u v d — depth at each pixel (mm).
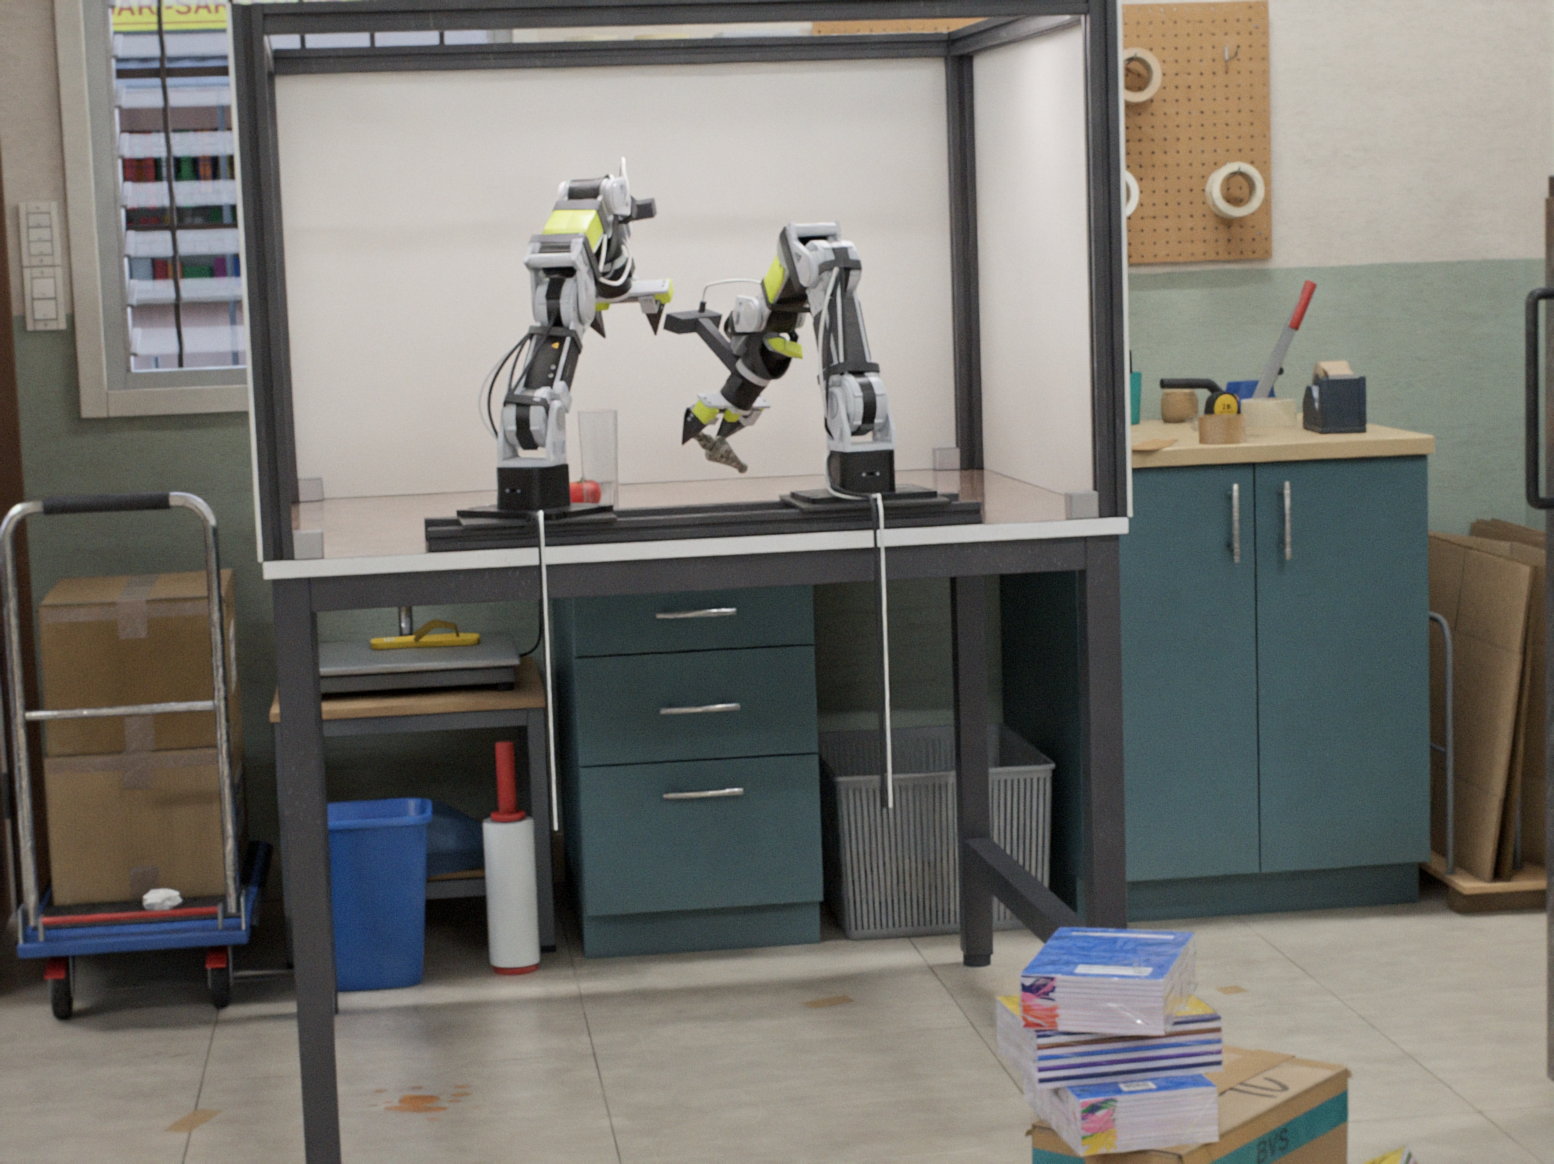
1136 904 5149
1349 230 5683
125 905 4883
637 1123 4088
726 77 4693
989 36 4421
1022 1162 3859
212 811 4912
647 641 4905
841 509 3872
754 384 4223
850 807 5047
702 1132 4037
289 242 4613
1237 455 4982
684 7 3773
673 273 4716
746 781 4956
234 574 5291
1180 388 5508
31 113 5324
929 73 4745
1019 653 5518
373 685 5063
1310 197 5665
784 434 4777
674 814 4946
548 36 5432
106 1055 4531
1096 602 3958
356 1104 4226
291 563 3768
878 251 4766
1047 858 5135
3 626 5416
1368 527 5050
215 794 4909
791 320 4171
